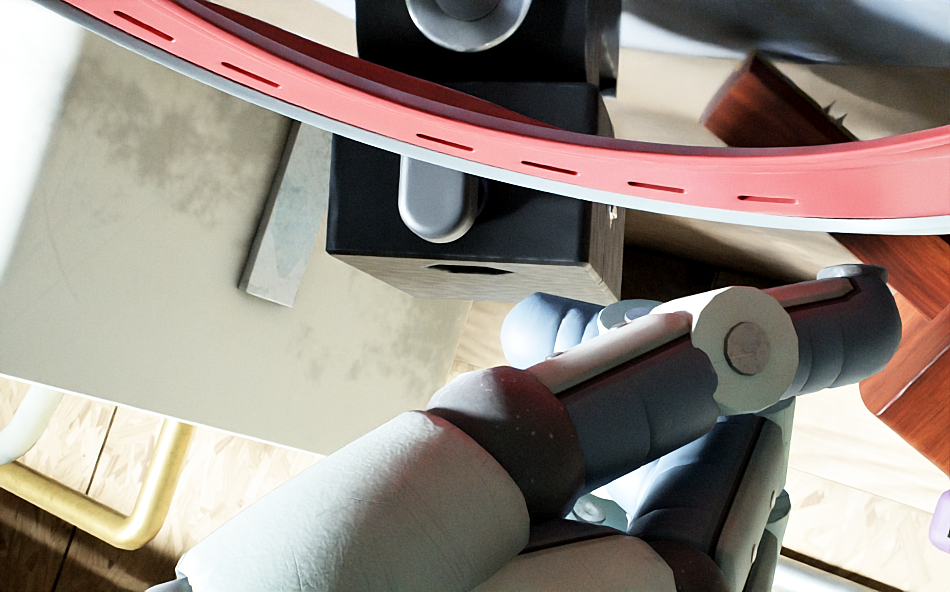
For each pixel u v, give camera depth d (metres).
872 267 0.206
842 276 0.206
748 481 0.199
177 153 0.652
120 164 0.636
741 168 0.191
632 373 0.187
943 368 0.401
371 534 0.166
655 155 0.185
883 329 0.203
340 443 0.737
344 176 0.330
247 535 0.167
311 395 0.721
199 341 0.676
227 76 0.194
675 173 0.196
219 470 1.200
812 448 0.873
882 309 0.204
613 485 0.238
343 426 0.737
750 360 0.193
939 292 0.418
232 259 0.679
